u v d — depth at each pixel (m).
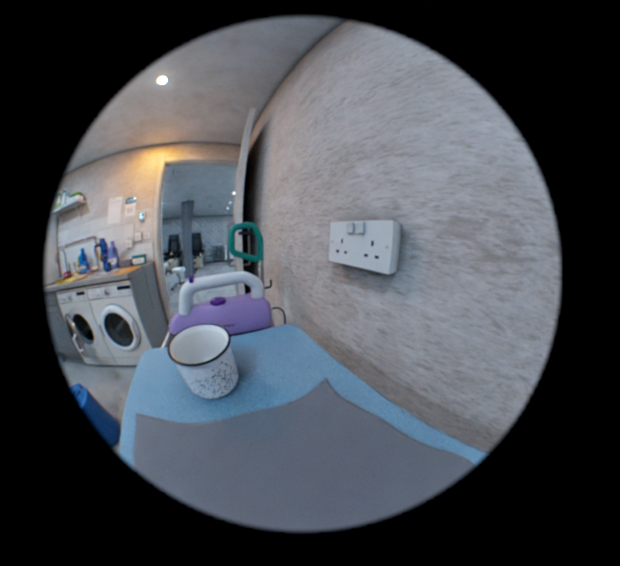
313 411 0.139
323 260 0.406
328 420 0.125
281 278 0.656
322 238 0.399
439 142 0.112
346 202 0.312
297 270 0.531
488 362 0.082
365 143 0.230
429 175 0.151
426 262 0.187
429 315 0.185
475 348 0.108
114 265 0.724
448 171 0.122
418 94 0.086
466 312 0.130
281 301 0.686
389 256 0.211
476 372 0.095
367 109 0.189
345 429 0.111
